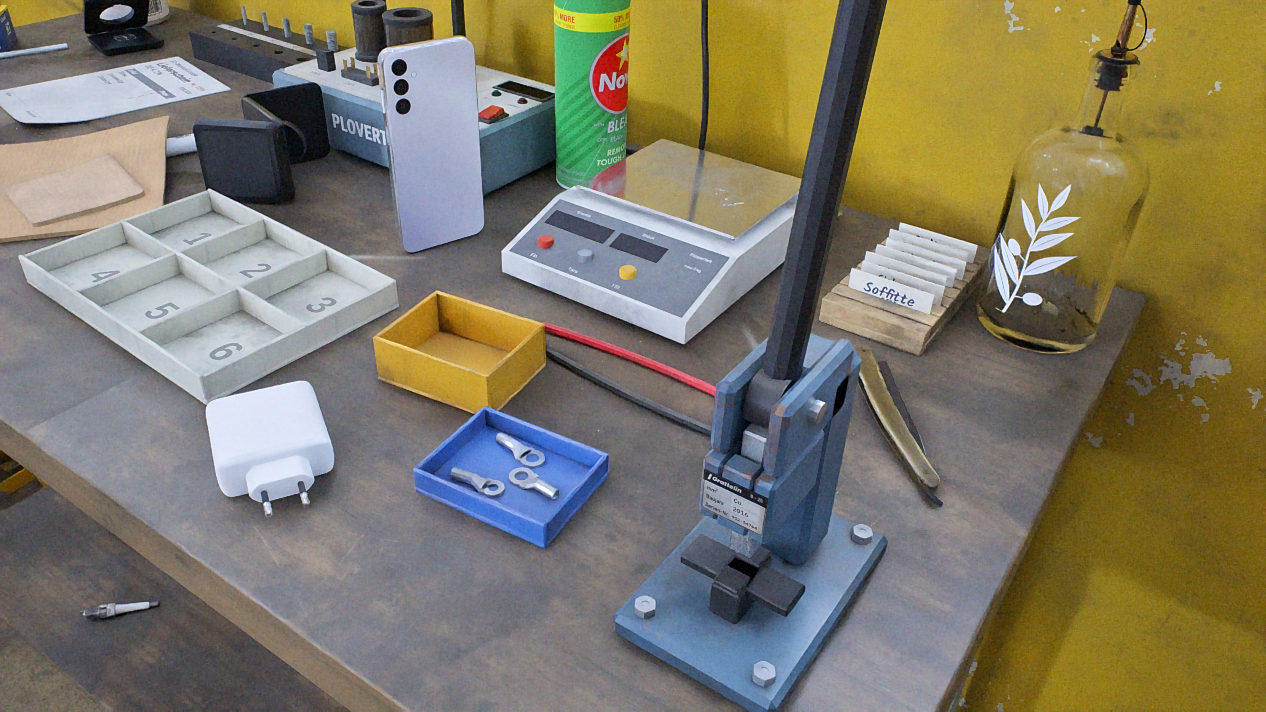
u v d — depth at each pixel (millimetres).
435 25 1127
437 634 479
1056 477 594
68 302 703
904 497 572
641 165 828
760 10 885
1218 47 694
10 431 608
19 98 1058
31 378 643
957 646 483
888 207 899
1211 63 701
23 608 1308
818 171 376
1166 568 901
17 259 772
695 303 692
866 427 626
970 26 786
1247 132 708
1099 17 729
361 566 515
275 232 792
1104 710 1014
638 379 662
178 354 663
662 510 557
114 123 1011
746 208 765
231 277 751
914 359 693
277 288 731
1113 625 961
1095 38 737
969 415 640
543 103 908
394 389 645
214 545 524
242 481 549
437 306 688
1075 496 922
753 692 441
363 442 599
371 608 492
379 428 610
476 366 664
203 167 847
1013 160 814
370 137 915
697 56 944
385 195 888
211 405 583
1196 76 710
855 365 453
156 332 663
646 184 797
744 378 416
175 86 1103
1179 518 871
